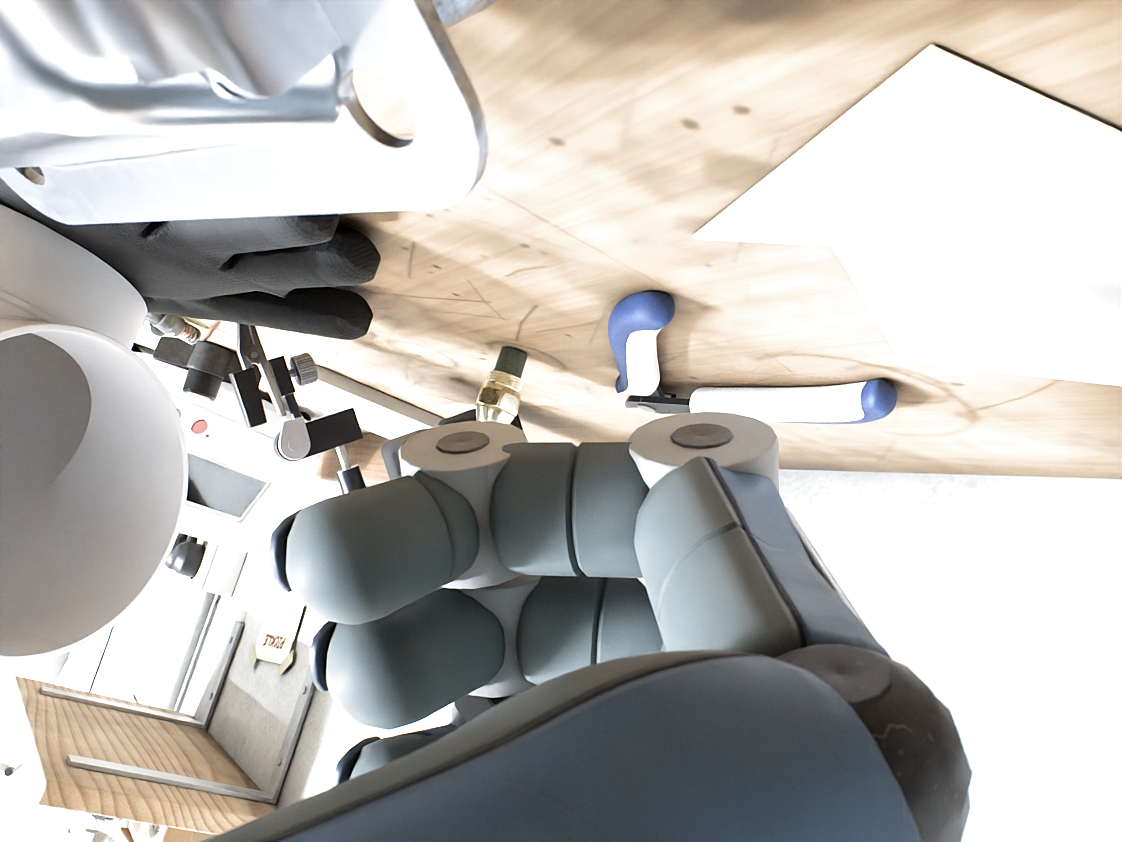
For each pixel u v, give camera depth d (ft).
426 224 0.974
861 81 0.557
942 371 0.944
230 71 0.320
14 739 6.246
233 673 3.529
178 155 0.458
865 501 1.442
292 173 0.420
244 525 2.953
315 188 0.419
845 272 0.799
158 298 1.329
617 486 0.589
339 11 0.337
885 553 1.381
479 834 0.292
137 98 0.316
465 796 0.304
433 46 0.326
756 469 0.574
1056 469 1.131
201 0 0.310
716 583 0.458
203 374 1.935
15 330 0.958
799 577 0.468
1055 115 0.527
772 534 0.511
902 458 1.277
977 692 1.198
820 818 0.320
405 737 0.677
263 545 3.765
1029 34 0.483
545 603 0.663
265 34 0.326
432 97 0.343
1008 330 0.801
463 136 0.348
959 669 1.228
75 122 0.317
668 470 0.573
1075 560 1.155
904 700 0.370
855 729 0.349
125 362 1.088
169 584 4.792
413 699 0.624
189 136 0.352
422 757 0.331
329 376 1.855
